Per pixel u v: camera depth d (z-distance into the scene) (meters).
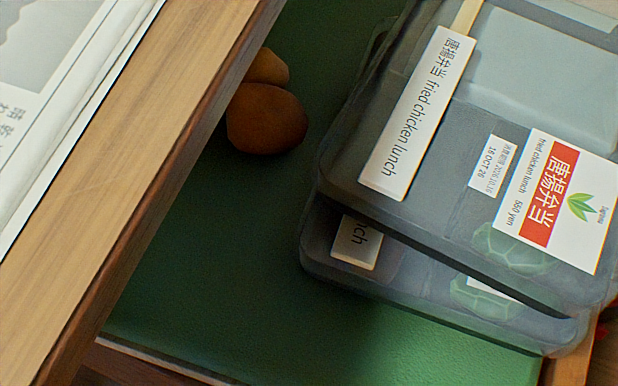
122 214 0.208
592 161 0.448
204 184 0.547
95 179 0.214
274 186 0.547
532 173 0.441
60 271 0.197
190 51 0.245
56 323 0.188
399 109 0.457
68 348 0.190
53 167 0.215
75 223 0.206
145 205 0.212
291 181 0.550
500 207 0.426
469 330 0.469
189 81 0.237
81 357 0.203
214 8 0.257
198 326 0.482
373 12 0.657
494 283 0.436
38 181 0.212
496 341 0.467
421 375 0.464
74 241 0.202
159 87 0.235
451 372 0.466
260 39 0.272
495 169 0.441
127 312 0.487
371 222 0.456
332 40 0.636
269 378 0.466
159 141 0.223
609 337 0.958
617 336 0.959
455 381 0.462
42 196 0.211
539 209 0.426
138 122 0.227
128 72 0.239
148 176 0.215
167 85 0.236
